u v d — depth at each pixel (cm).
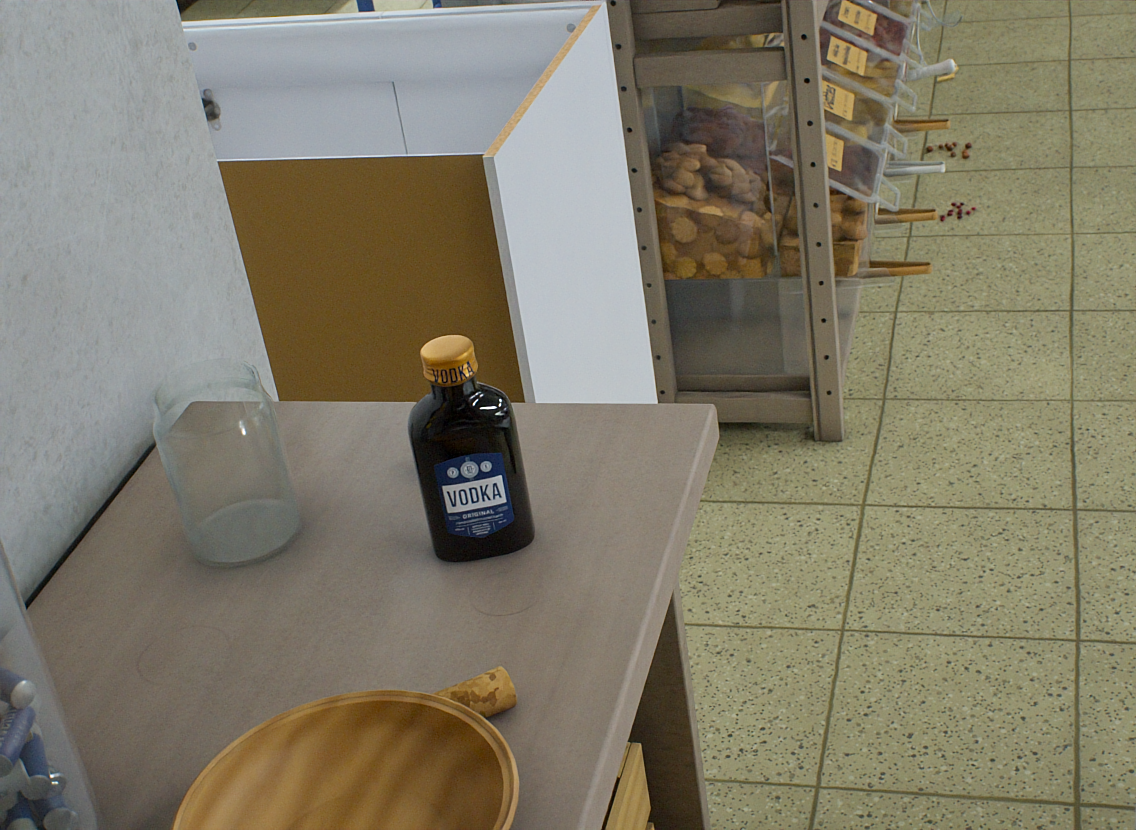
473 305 190.4
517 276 186.0
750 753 216.2
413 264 189.6
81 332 119.0
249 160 188.0
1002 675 222.1
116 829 90.1
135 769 94.0
